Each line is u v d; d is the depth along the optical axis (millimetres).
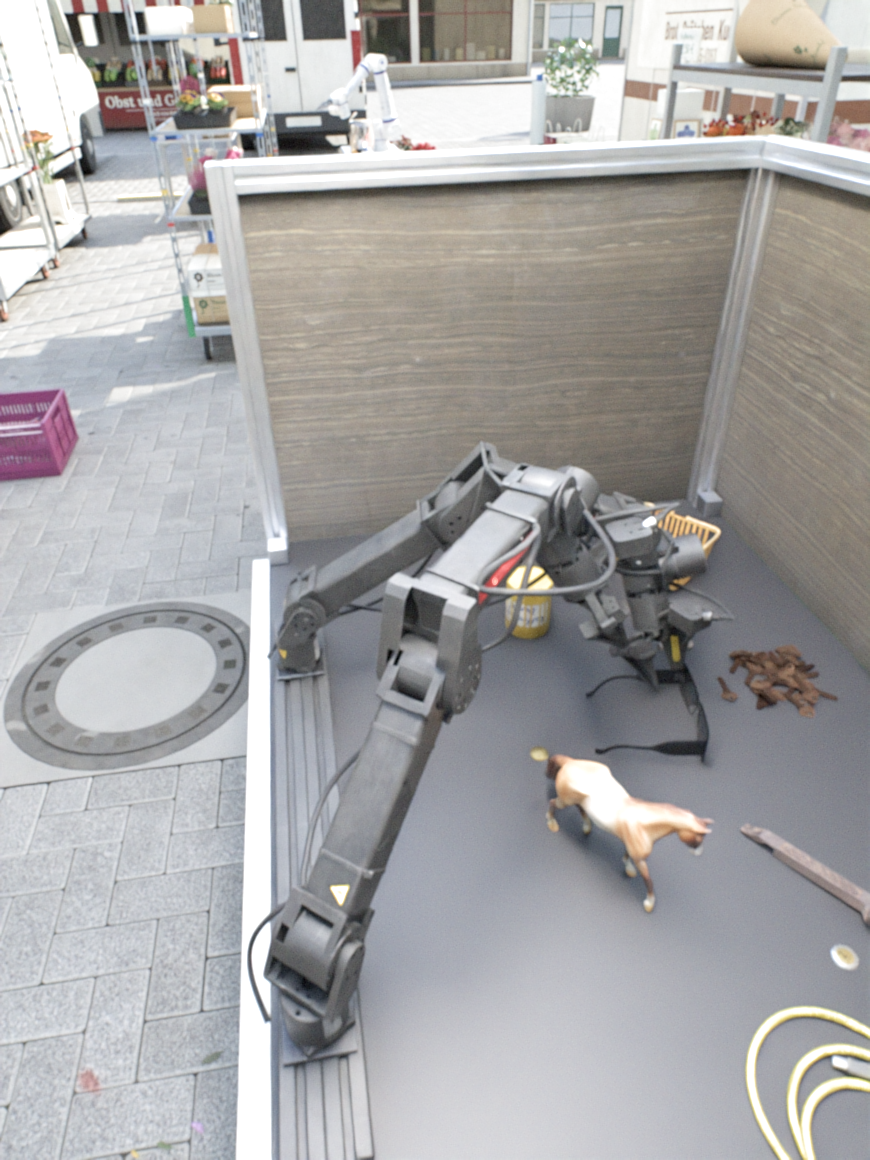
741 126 2650
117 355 4734
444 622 688
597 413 1511
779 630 1294
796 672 1196
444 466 1518
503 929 874
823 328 1219
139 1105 1401
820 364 1236
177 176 10826
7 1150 1349
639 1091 738
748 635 1285
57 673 2365
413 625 741
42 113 8827
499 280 1335
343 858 698
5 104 7131
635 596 1134
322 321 1323
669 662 1183
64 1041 1494
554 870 934
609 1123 717
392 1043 778
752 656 1197
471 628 695
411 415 1447
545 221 1294
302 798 980
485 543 761
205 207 4199
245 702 2246
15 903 1736
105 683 2324
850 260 1143
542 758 1074
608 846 960
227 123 4018
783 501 1378
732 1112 722
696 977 825
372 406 1423
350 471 1489
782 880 917
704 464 1572
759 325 1388
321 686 1147
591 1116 722
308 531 1548
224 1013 1530
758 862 937
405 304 1331
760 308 1379
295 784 998
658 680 1166
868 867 928
